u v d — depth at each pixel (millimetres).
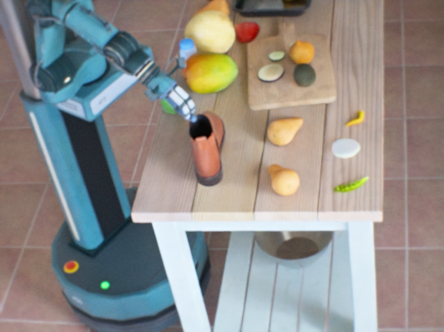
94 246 3041
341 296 2776
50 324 3165
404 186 3410
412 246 3184
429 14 4223
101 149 2900
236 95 2567
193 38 2646
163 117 2543
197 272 3012
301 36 2703
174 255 2441
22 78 2598
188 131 2481
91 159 2877
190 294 2549
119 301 2891
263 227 2331
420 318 2947
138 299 2895
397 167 3492
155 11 4588
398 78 3897
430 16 4209
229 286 2874
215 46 2647
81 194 2895
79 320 3161
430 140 3577
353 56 2623
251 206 2232
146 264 2981
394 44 4084
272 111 2491
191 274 2523
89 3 2613
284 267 2899
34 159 3857
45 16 2171
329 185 2245
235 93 2574
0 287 3332
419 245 3182
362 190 2215
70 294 2984
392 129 3659
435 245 3170
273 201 2233
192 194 2295
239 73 2641
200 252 3024
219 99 2565
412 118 3692
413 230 3239
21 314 3219
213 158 2259
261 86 2551
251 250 2978
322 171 2286
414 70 3923
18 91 4251
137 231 3100
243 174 2321
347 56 2627
